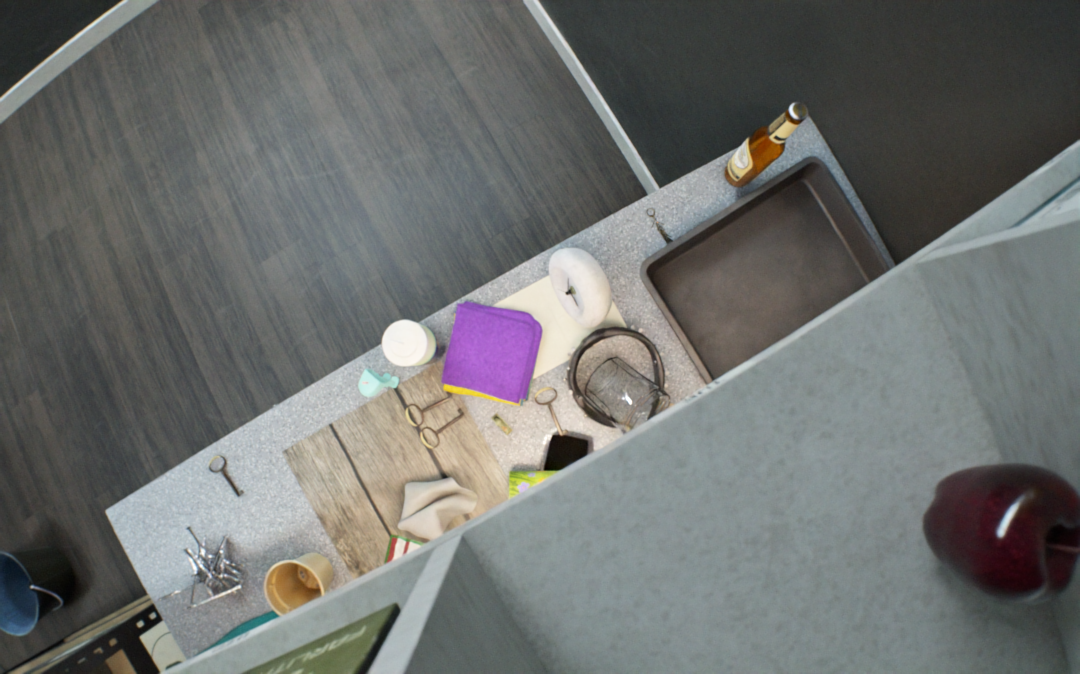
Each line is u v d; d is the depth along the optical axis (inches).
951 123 22.51
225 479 31.29
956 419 11.74
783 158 32.28
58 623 66.09
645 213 32.14
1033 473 9.01
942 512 10.40
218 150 68.82
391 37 69.38
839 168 32.25
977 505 9.40
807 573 11.61
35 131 69.16
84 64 69.59
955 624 11.53
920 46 21.73
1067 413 9.07
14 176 68.88
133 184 68.69
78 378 67.59
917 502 11.66
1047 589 8.34
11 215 68.62
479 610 9.84
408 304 67.91
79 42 67.15
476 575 10.91
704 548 11.65
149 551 31.34
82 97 69.32
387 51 69.29
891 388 11.78
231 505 31.47
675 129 52.03
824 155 32.29
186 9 69.79
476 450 31.51
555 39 67.13
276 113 68.99
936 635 11.52
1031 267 8.59
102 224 68.47
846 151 31.09
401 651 6.68
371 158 68.67
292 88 69.13
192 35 69.59
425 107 68.93
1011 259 8.98
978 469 10.30
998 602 8.94
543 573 11.63
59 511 66.81
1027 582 8.25
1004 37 17.45
